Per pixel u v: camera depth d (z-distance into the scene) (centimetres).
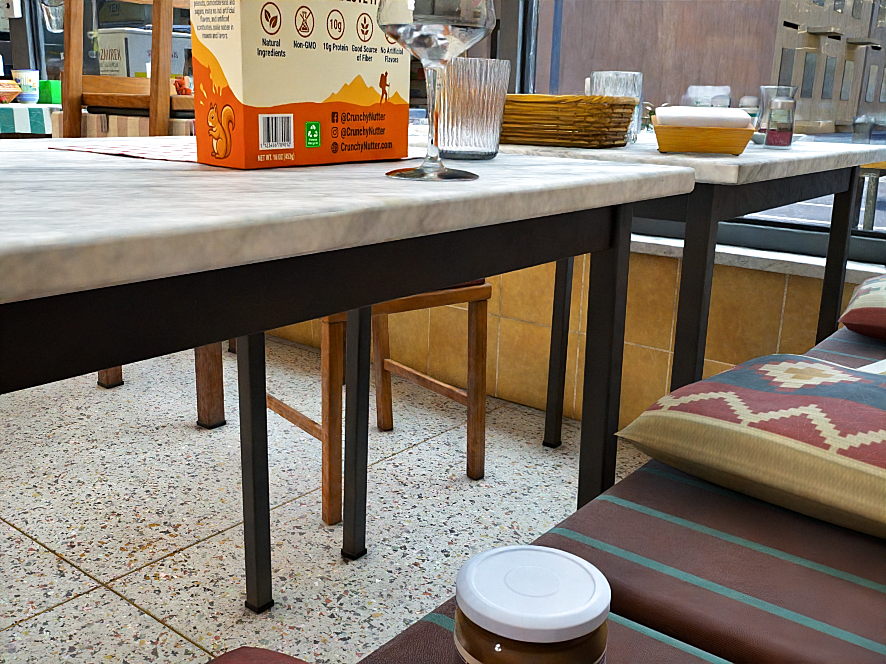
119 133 207.4
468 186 61.7
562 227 78.8
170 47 188.6
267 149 70.7
